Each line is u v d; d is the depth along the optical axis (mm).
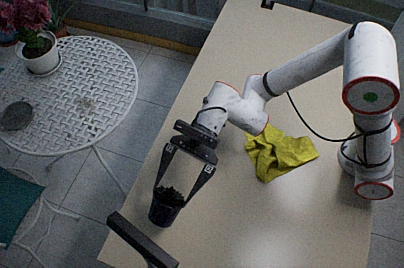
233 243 999
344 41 742
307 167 1140
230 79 1346
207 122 918
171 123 1228
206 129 924
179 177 1115
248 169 1134
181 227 1024
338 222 1034
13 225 1282
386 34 656
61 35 2399
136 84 1400
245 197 1080
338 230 1020
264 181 1100
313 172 1130
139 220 1033
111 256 970
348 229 1021
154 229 1019
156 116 2150
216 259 973
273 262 968
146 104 2199
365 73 603
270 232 1018
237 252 985
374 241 1725
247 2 1623
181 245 994
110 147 2023
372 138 757
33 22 1168
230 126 1225
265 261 970
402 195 1871
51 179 1900
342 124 1239
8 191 1348
